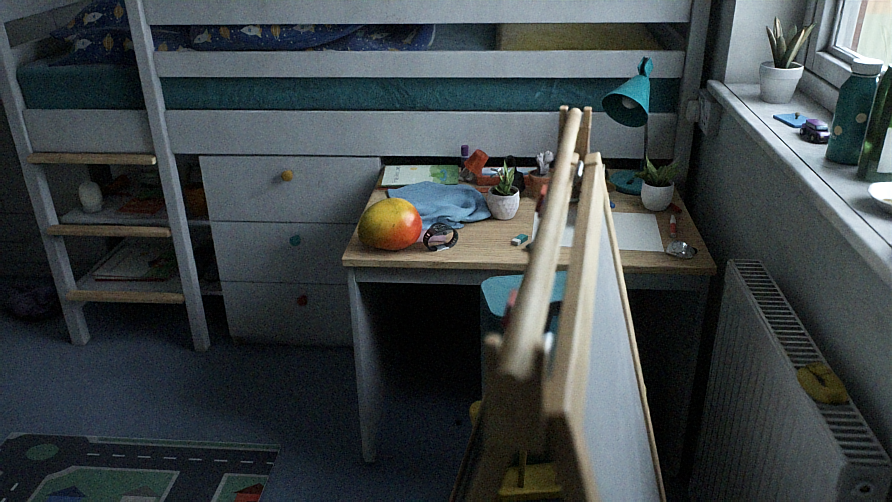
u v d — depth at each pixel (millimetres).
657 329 2090
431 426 2134
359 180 2191
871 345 1069
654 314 2137
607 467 692
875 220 1094
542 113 2054
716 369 1518
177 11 2017
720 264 1833
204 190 2252
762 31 1776
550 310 1333
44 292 2749
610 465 713
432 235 1652
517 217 1837
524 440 515
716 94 1788
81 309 2523
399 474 1963
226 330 2618
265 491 1917
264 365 2422
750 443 1287
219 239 2324
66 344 2557
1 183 2827
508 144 2101
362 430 1903
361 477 1956
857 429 994
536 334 611
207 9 2007
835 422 1011
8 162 2784
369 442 1935
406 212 1632
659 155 2075
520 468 1432
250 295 2407
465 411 2191
